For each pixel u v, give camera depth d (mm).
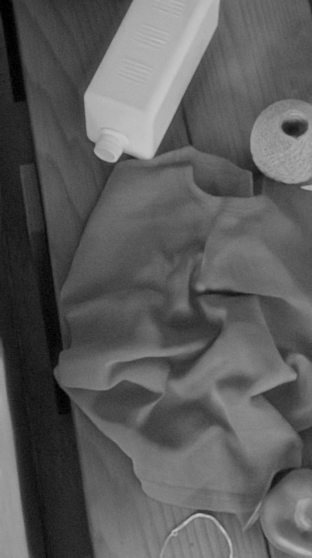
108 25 1572
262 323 1383
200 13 1471
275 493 1297
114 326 1406
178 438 1364
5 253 2093
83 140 1515
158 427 1378
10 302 2011
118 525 1352
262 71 1549
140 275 1433
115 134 1448
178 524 1353
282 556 1341
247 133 1519
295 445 1362
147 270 1435
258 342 1363
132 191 1473
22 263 2186
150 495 1362
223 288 1421
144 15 1466
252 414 1347
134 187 1474
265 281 1413
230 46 1562
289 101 1464
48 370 2117
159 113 1444
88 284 1436
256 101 1535
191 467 1358
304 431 1389
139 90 1431
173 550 1343
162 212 1478
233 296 1437
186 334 1415
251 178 1476
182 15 1466
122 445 1353
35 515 1752
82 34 1567
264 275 1416
